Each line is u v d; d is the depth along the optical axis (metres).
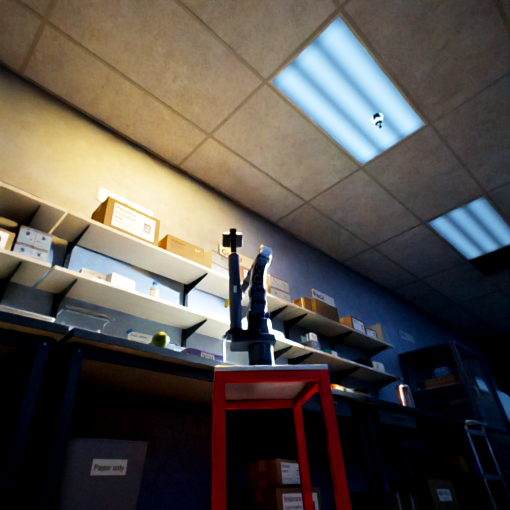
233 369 1.242
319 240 4.251
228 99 2.704
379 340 3.894
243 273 2.847
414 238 4.295
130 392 1.982
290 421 2.302
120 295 2.073
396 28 2.352
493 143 3.164
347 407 2.284
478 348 7.269
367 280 5.031
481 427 3.820
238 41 2.369
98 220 2.214
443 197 3.713
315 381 1.273
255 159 3.192
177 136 2.959
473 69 2.607
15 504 1.584
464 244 4.438
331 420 1.182
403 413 2.732
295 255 3.997
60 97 2.640
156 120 2.829
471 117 2.933
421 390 4.346
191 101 2.706
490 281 5.252
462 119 2.944
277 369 1.254
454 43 2.452
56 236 2.161
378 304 4.947
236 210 3.586
